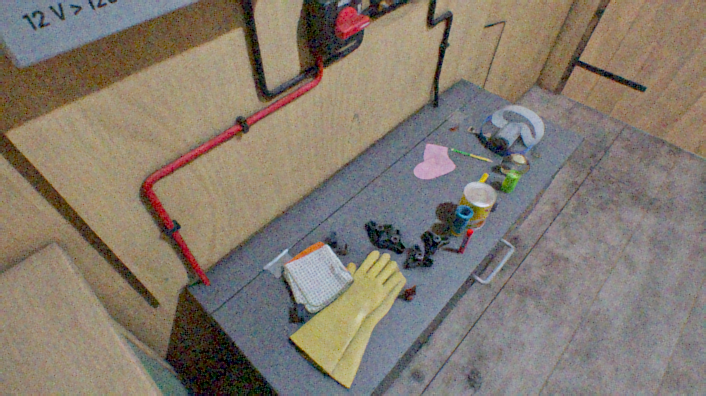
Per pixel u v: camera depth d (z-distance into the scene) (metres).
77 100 0.491
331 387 0.748
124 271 0.738
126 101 0.538
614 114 2.128
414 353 1.136
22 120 0.459
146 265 0.746
